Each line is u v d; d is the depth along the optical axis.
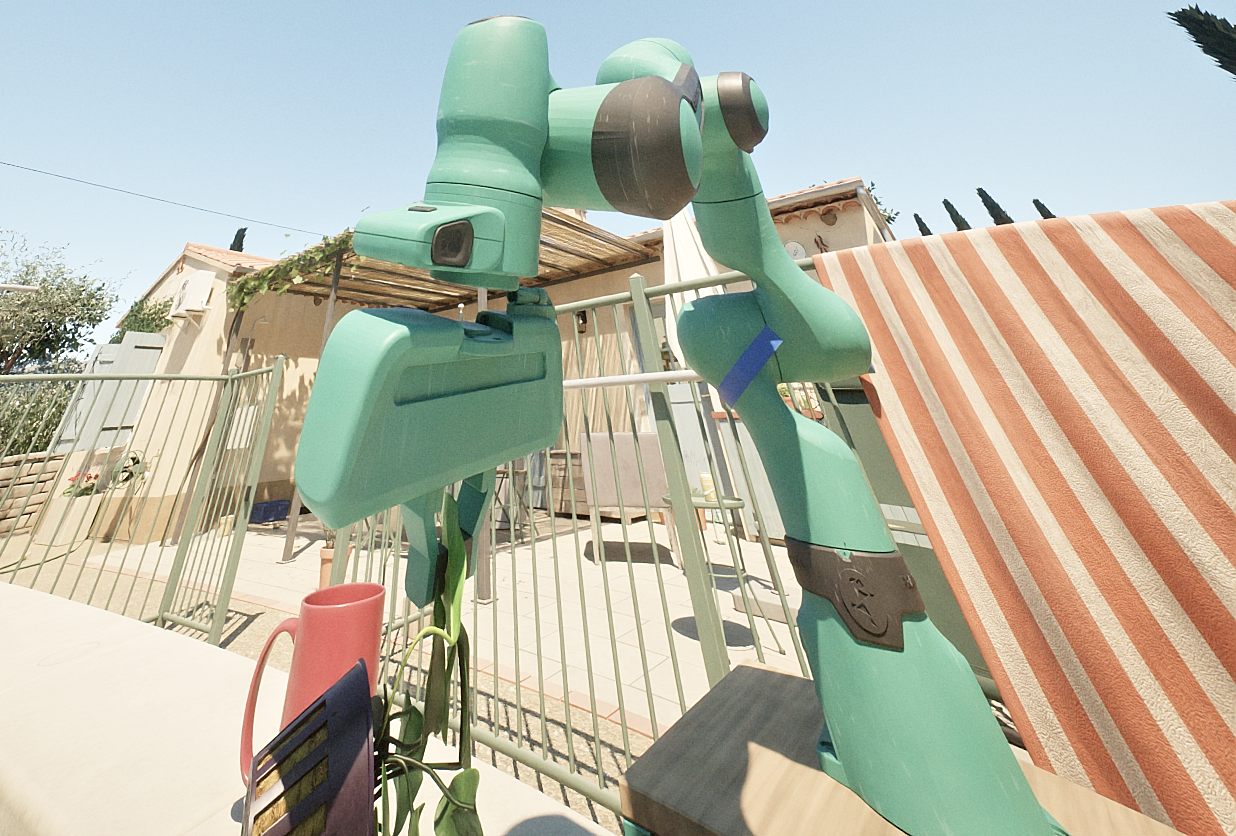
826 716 0.533
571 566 3.722
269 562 4.326
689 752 0.536
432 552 0.251
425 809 0.408
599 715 1.861
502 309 8.245
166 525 5.705
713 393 5.702
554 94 0.394
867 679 0.511
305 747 0.209
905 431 1.217
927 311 1.262
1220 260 1.065
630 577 1.466
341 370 0.234
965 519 1.121
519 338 0.316
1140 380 1.064
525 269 0.292
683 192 0.321
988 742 0.490
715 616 1.326
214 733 0.533
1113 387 1.074
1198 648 0.954
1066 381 1.095
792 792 0.497
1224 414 0.999
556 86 0.412
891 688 0.501
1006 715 2.138
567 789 1.532
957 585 1.094
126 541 6.127
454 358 0.270
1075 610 0.993
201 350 7.042
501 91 0.319
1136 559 1.003
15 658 0.833
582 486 5.752
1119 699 0.949
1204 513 0.982
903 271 1.322
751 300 0.705
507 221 0.292
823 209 5.635
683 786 0.492
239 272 7.441
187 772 0.483
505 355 0.286
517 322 0.319
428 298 8.726
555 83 0.413
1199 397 1.021
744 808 0.474
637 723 1.815
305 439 0.229
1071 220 1.189
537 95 0.332
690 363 0.710
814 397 5.106
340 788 0.201
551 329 0.345
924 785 0.474
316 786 0.202
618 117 0.328
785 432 0.612
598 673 2.150
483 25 0.346
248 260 9.165
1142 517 1.000
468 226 0.272
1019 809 0.472
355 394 0.221
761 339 0.665
